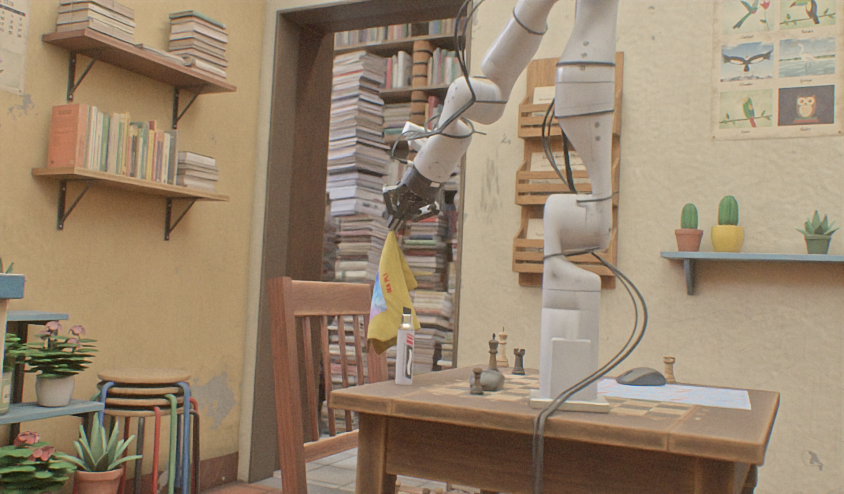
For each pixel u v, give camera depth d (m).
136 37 2.963
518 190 2.930
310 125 3.933
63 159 2.538
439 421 1.199
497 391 1.382
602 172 1.207
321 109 4.019
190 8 3.217
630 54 2.870
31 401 2.368
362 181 4.760
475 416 1.173
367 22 3.811
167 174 2.929
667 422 1.125
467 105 1.328
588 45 1.184
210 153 3.338
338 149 4.850
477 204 3.098
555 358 1.212
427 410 1.209
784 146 2.615
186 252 3.219
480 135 3.115
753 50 2.680
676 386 1.580
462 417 1.182
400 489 1.744
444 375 1.594
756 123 2.658
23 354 2.297
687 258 2.608
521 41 1.251
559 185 2.860
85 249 2.769
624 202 2.839
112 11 2.649
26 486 1.973
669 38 2.811
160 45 3.072
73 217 2.722
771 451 2.563
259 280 3.551
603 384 1.558
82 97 2.748
